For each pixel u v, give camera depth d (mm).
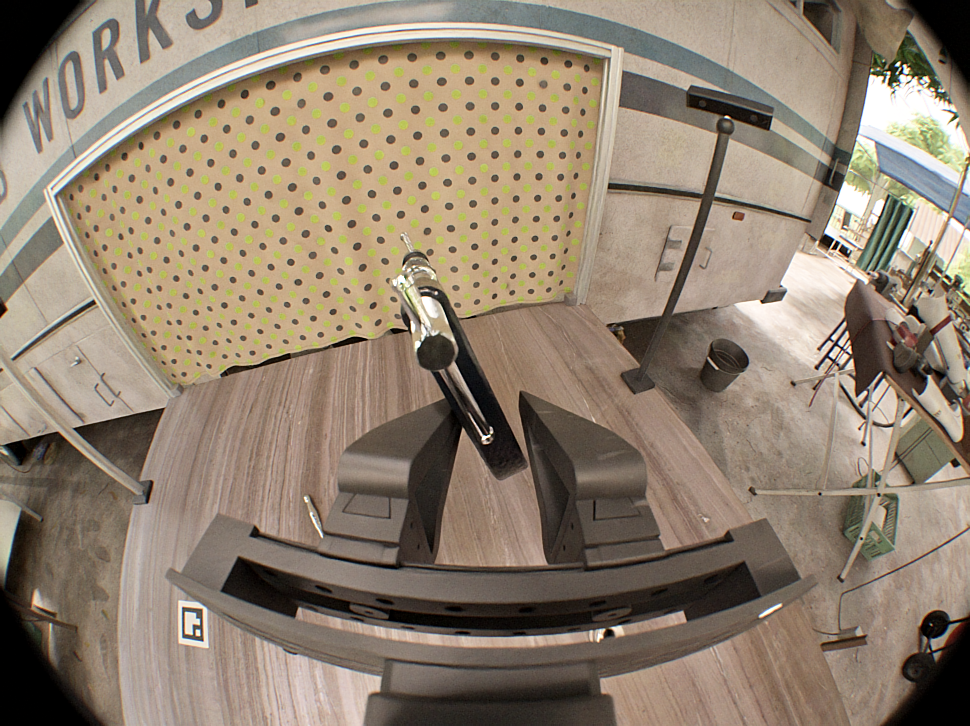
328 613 62
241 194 425
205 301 525
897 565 498
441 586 51
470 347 102
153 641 175
